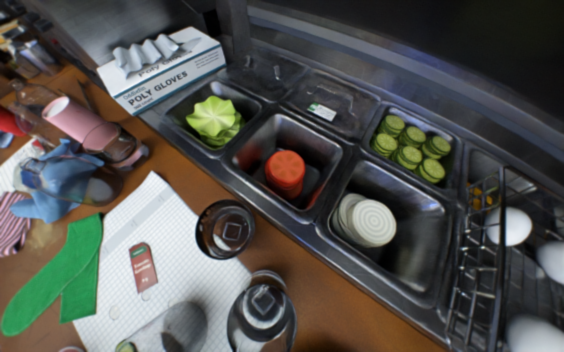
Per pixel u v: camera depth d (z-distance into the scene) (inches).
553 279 6.28
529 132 7.71
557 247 5.87
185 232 10.70
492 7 3.61
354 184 11.71
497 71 6.09
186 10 13.62
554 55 3.70
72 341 7.70
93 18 9.20
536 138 7.64
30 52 16.57
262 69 13.53
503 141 9.00
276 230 10.83
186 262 9.87
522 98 6.78
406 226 10.05
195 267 9.76
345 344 8.08
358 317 8.64
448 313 5.79
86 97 16.31
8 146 13.98
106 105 16.46
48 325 7.94
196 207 11.50
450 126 10.48
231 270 9.72
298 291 9.26
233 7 11.90
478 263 5.73
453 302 5.89
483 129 9.35
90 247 9.94
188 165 13.05
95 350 7.61
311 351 7.97
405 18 6.26
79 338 7.80
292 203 12.12
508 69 5.53
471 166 10.81
